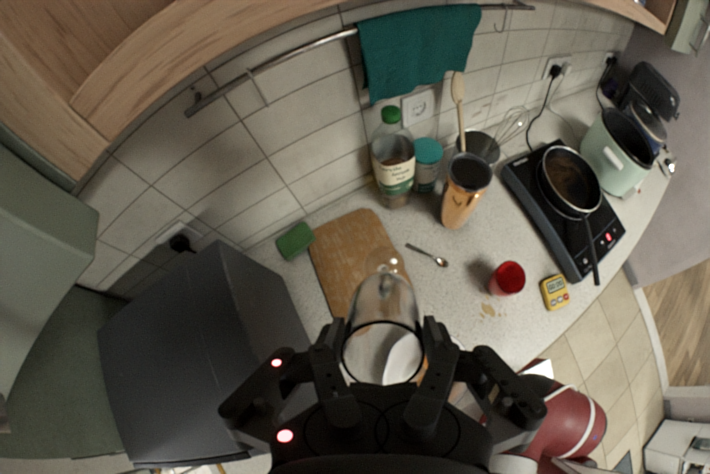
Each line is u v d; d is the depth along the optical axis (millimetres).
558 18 310
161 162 325
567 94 649
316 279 601
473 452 57
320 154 495
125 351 332
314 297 586
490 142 507
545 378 297
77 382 267
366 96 413
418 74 339
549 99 640
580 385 948
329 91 373
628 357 868
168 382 298
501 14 304
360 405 88
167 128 286
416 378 475
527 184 517
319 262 598
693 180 343
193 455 247
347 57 328
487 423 78
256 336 325
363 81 381
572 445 204
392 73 325
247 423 83
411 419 70
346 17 264
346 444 69
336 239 611
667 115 320
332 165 540
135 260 462
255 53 264
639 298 975
